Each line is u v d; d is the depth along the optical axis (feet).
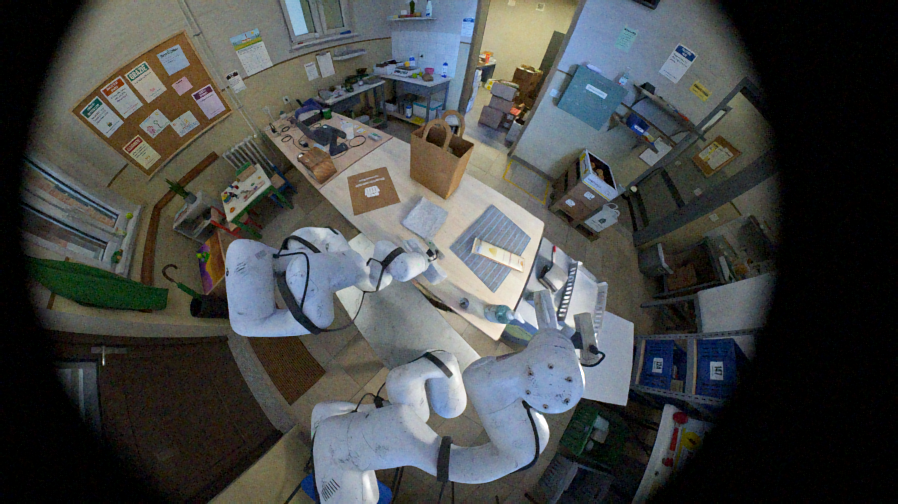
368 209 2.708
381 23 5.497
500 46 10.984
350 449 0.312
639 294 2.981
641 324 2.382
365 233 2.478
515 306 1.894
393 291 2.227
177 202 3.345
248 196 4.150
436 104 7.302
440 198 2.808
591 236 4.423
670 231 2.478
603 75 2.480
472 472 0.197
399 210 2.693
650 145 2.060
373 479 0.250
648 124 2.107
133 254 1.425
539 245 2.354
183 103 2.350
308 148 3.807
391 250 1.469
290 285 0.707
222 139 3.939
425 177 2.737
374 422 0.413
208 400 1.301
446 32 4.882
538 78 8.174
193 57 1.912
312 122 4.509
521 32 8.859
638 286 3.154
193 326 2.076
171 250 2.676
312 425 0.521
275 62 3.880
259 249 0.737
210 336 2.574
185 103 2.398
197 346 2.046
